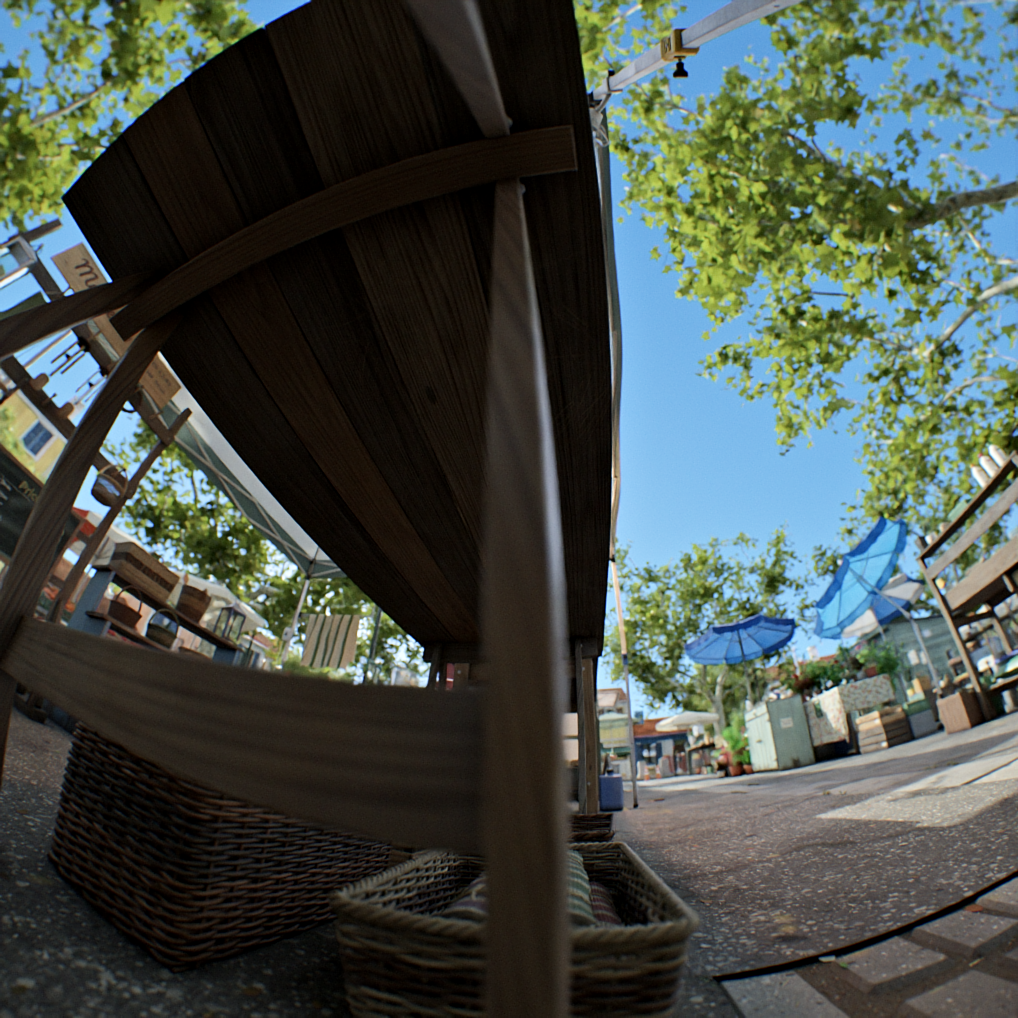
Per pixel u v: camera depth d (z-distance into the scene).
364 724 0.126
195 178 0.301
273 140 0.286
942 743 1.197
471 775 0.109
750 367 5.694
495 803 0.087
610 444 0.653
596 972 0.142
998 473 1.253
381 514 0.834
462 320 0.489
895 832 0.389
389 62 0.236
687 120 3.943
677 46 0.324
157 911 0.151
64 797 0.212
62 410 1.075
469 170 0.289
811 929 0.213
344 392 0.583
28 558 0.234
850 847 0.411
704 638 5.290
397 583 1.088
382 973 0.150
